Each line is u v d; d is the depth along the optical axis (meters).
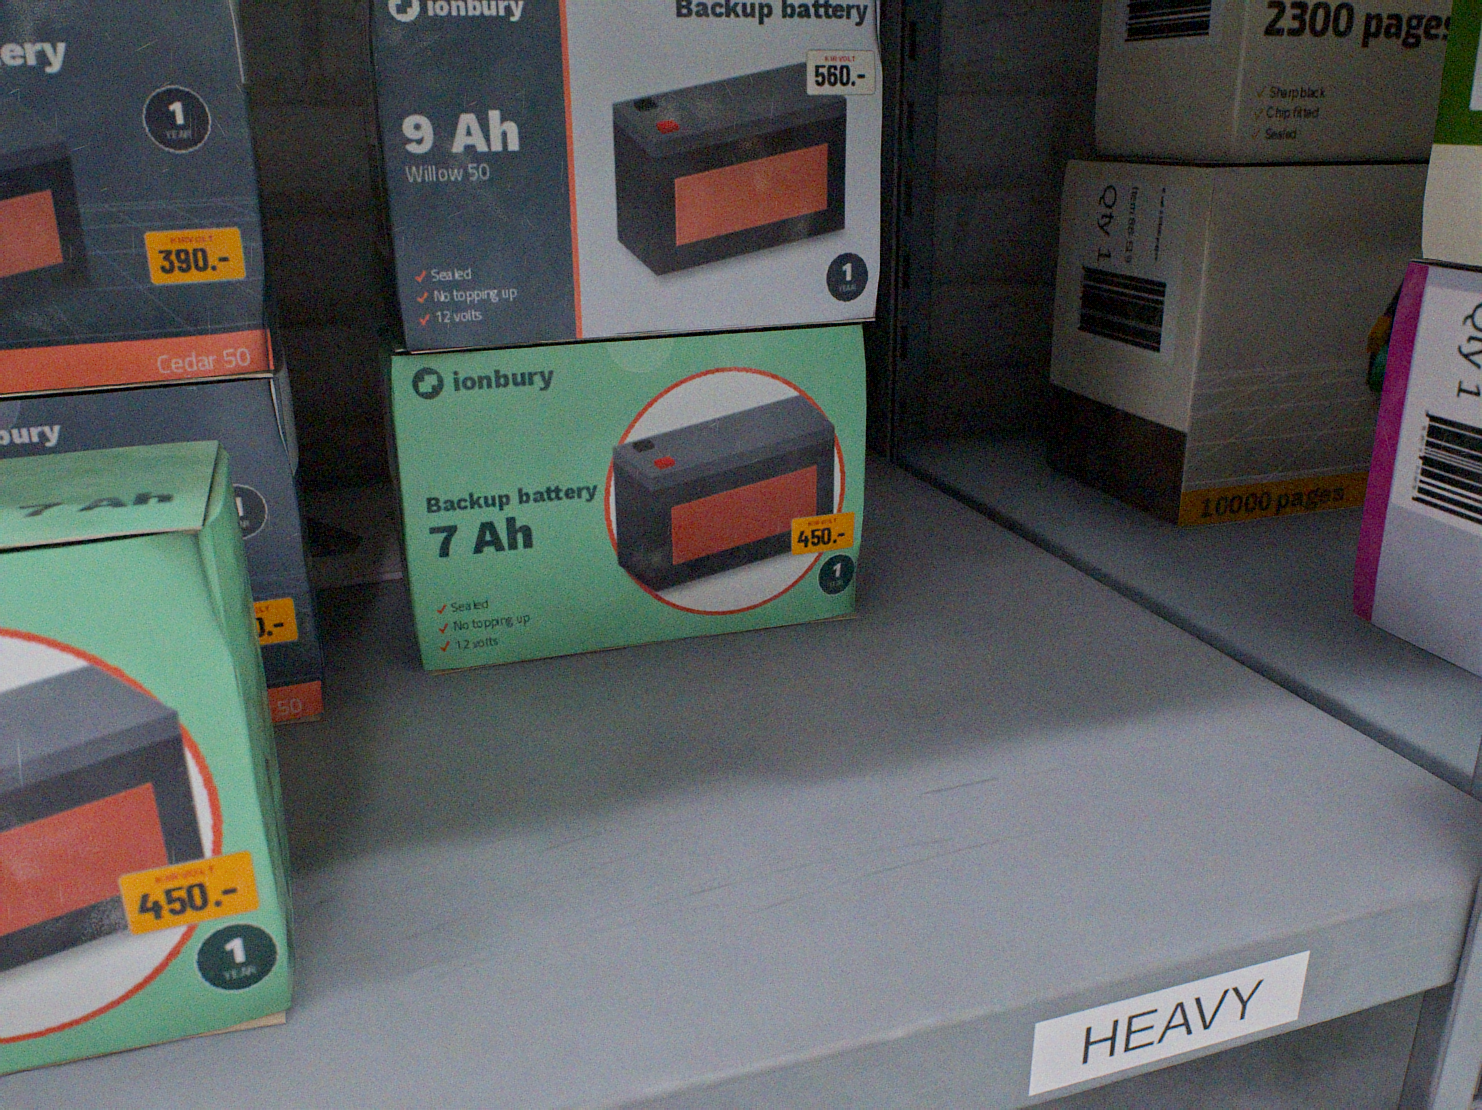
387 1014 0.253
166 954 0.238
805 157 0.389
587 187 0.370
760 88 0.377
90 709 0.219
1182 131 0.515
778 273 0.398
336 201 0.578
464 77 0.350
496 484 0.394
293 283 0.583
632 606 0.421
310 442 0.609
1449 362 0.387
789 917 0.282
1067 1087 0.267
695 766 0.348
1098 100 0.566
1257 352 0.518
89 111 0.309
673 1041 0.245
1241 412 0.526
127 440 0.336
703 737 0.364
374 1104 0.229
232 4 0.316
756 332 0.403
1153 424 0.542
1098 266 0.567
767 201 0.389
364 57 0.365
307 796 0.336
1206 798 0.327
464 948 0.273
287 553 0.361
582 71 0.359
